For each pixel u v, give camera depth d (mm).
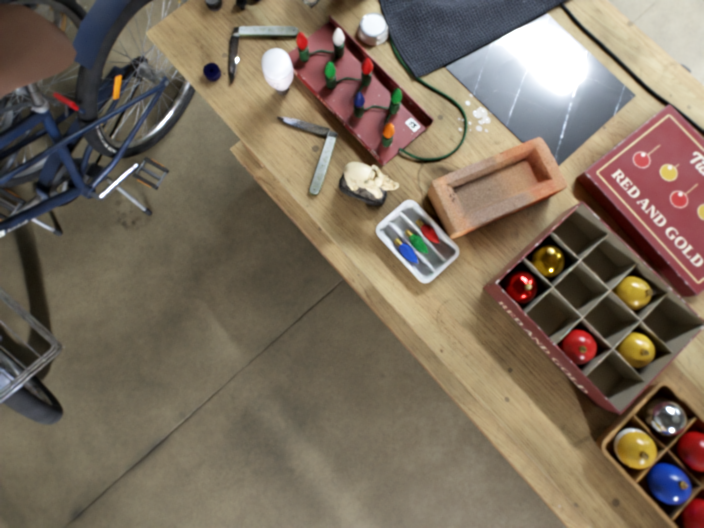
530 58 892
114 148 1478
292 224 1717
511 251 824
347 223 833
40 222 1622
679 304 750
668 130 830
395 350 1633
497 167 796
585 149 859
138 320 1653
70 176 1393
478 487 1550
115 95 1356
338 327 1648
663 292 762
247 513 1536
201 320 1653
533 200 772
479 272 817
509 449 1318
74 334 1644
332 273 1683
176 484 1553
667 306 781
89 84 1222
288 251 1698
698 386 781
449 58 885
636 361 735
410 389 1608
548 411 774
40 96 1097
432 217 835
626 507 746
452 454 1569
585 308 768
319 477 1556
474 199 793
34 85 1063
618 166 818
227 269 1686
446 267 818
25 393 1196
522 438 766
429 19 891
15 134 1087
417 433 1582
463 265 819
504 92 879
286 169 852
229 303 1664
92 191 1469
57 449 1573
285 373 1619
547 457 760
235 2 916
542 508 1538
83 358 1629
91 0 1891
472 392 779
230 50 891
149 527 1528
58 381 1614
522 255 763
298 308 1660
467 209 790
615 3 1886
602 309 802
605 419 771
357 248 825
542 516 1533
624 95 877
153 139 1686
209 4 895
